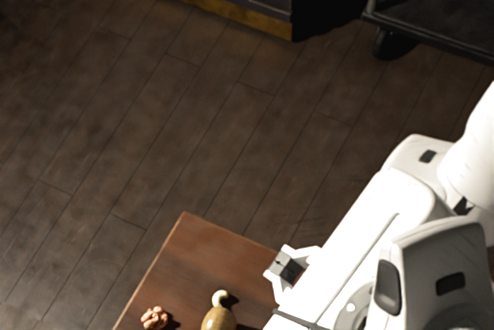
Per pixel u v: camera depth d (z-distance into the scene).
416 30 1.966
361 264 0.539
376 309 0.465
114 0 2.345
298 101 2.143
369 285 0.516
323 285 0.553
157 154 2.139
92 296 2.013
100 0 2.352
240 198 2.060
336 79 2.152
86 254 2.058
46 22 2.347
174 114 2.177
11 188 2.158
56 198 2.129
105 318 1.987
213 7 2.237
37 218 2.114
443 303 0.451
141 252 2.040
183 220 1.019
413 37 1.991
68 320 1.997
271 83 2.174
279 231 2.013
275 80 2.176
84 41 2.305
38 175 2.162
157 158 2.134
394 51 2.161
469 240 0.452
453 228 0.449
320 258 0.565
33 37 2.334
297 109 2.134
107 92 2.231
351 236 0.553
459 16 1.972
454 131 2.052
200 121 2.159
